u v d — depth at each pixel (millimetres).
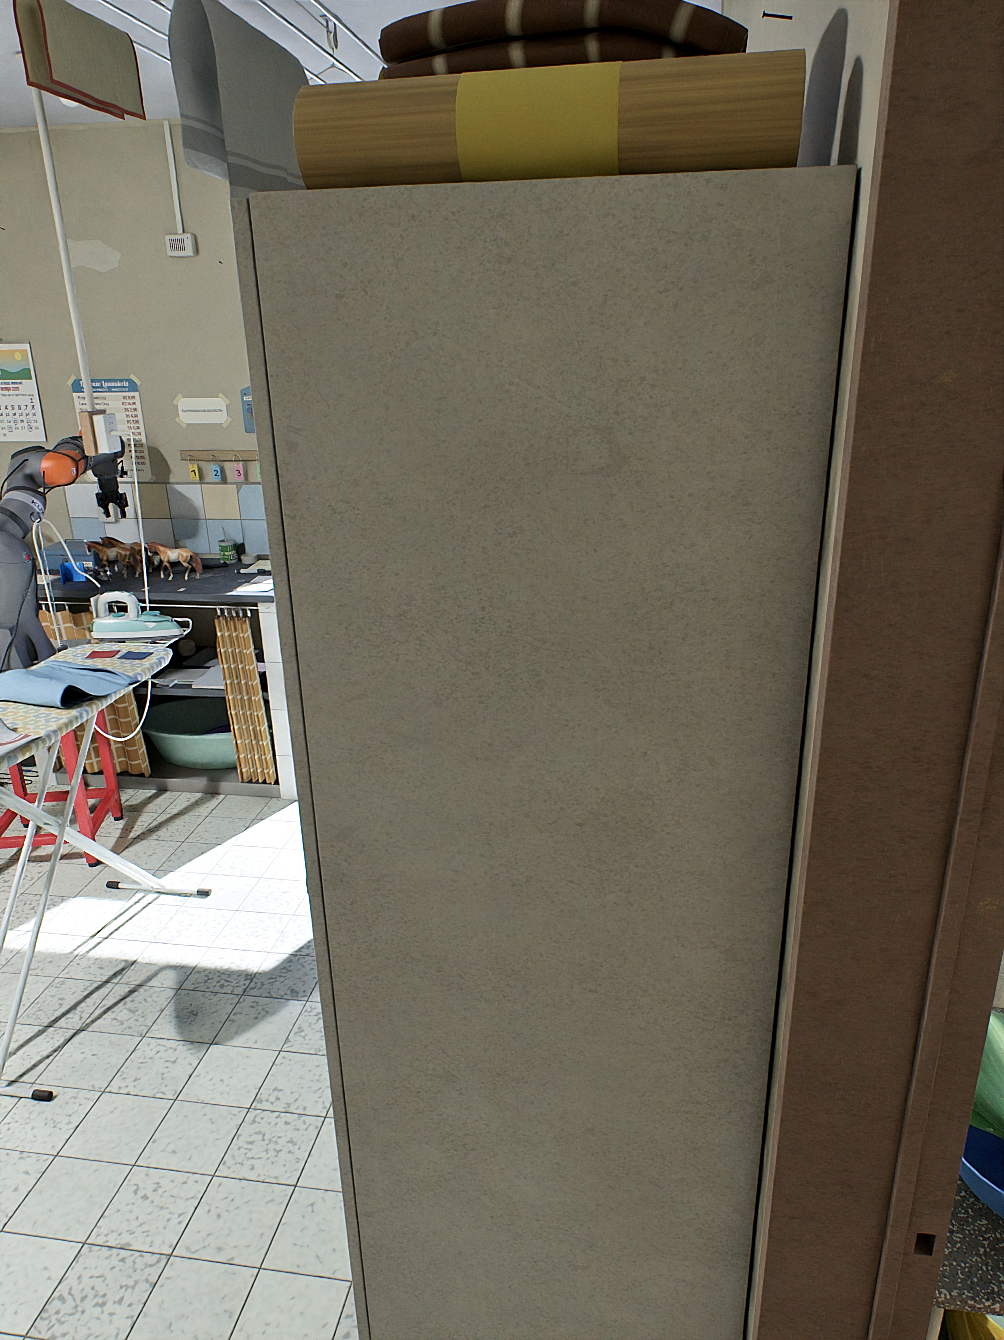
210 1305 1843
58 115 3376
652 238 651
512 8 727
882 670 663
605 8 713
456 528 747
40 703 2451
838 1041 778
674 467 703
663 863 824
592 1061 914
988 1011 746
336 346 711
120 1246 1965
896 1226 824
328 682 813
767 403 677
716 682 757
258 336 720
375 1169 1013
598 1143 950
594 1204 980
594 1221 989
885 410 603
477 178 700
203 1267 1917
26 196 3648
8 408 3956
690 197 638
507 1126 961
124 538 4091
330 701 820
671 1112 921
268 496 764
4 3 2222
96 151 3547
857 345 605
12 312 3820
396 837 859
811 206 629
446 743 816
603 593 746
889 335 587
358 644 796
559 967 881
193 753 3914
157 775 3917
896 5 531
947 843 701
